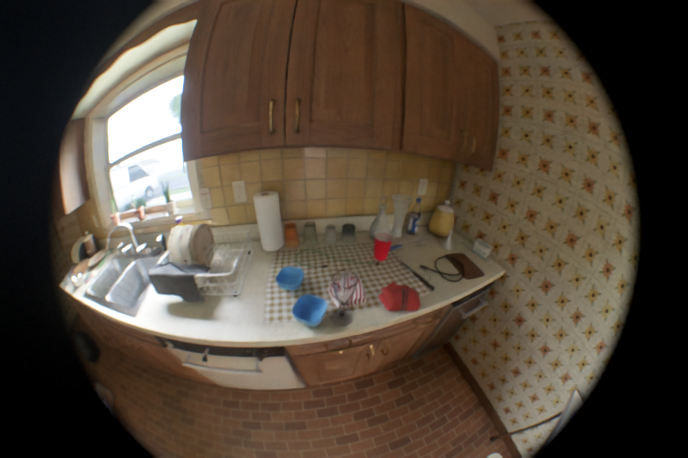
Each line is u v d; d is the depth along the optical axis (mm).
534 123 391
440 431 476
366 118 487
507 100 489
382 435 538
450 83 463
